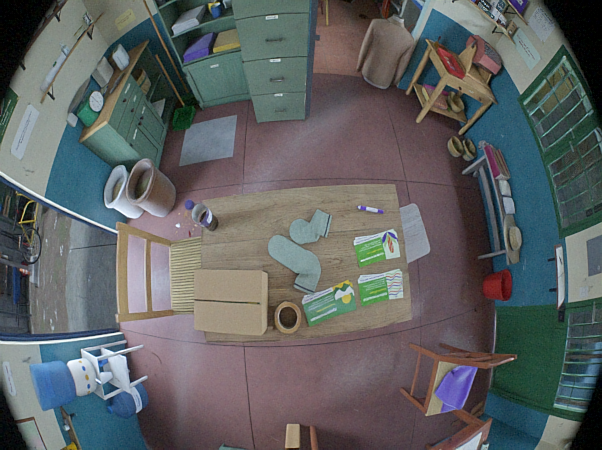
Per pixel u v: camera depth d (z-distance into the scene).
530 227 0.984
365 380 1.415
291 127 1.755
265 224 0.852
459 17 0.772
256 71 1.180
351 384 1.411
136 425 1.208
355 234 0.849
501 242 1.427
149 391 1.343
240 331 0.636
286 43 0.988
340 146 1.727
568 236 0.471
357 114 1.796
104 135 0.933
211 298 0.652
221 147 1.719
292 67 1.177
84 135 0.811
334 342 1.472
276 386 1.406
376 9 2.317
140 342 1.421
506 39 0.574
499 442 0.699
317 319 0.791
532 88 0.546
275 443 1.315
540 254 0.852
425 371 1.413
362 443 1.311
